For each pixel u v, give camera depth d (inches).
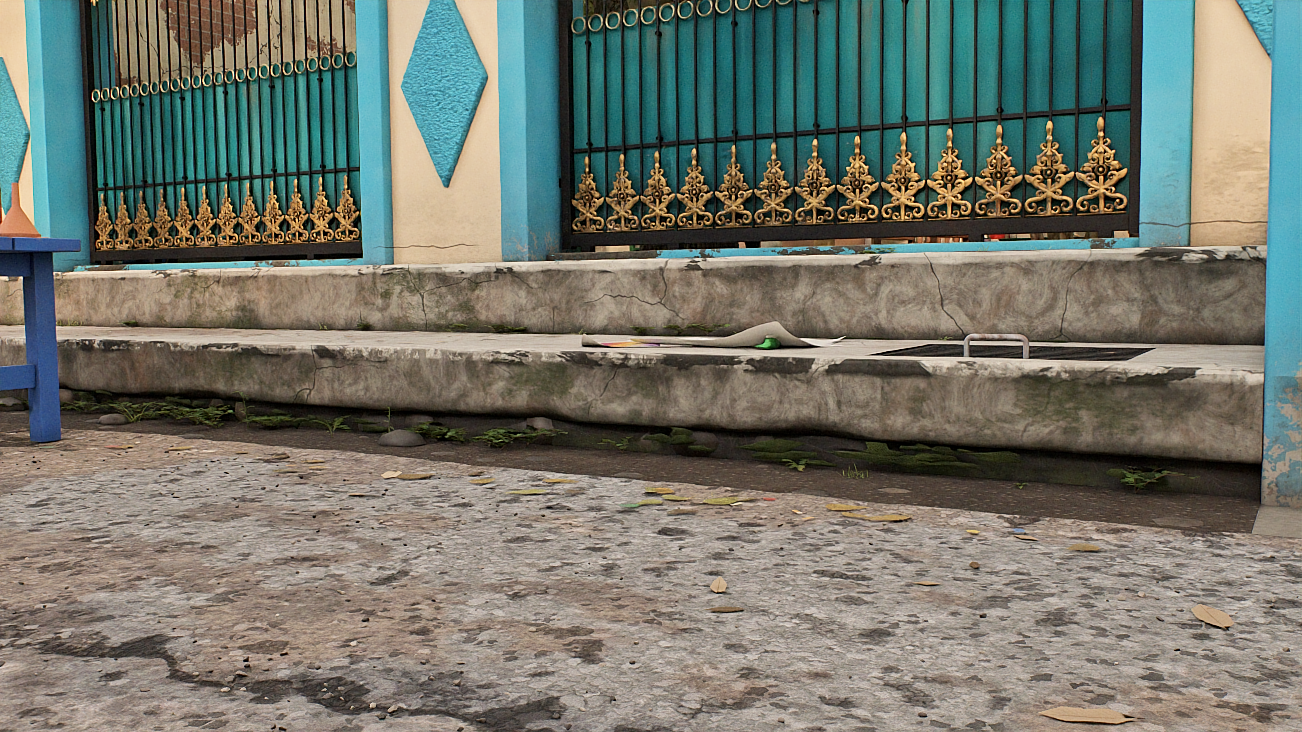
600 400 88.55
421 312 128.45
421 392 97.62
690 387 84.49
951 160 143.30
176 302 149.40
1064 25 136.71
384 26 179.69
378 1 178.50
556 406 90.64
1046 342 94.21
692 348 91.71
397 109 180.36
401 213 181.28
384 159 180.40
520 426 94.08
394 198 181.82
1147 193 124.94
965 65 142.89
